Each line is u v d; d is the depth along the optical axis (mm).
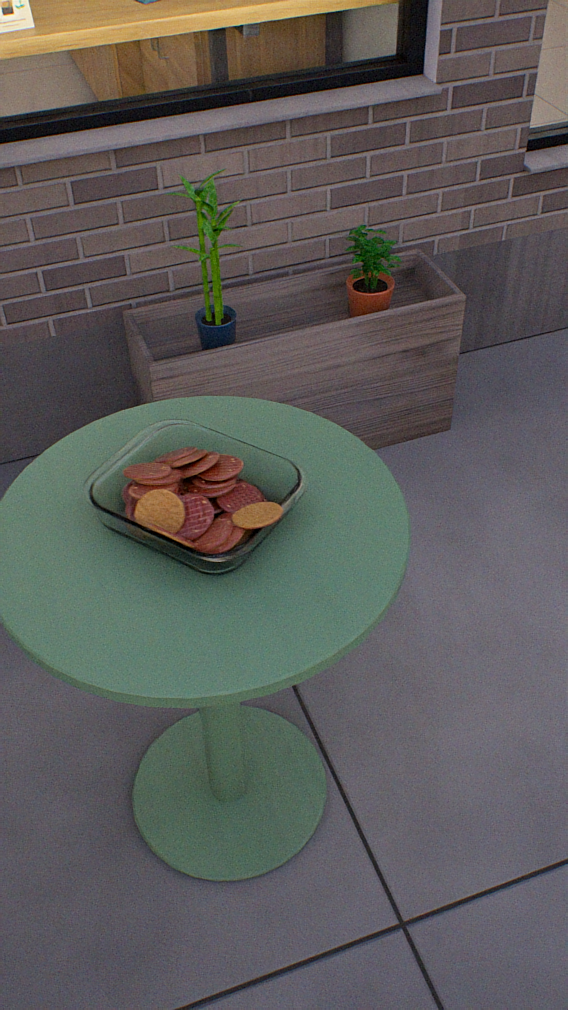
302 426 1522
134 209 2266
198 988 1598
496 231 2667
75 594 1277
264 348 2253
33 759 1925
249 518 1274
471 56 2310
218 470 1373
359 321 2298
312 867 1745
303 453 1474
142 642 1214
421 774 1876
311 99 2266
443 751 1911
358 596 1260
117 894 1719
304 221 2442
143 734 1960
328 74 2296
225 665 1184
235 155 2266
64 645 1214
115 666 1188
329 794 1850
